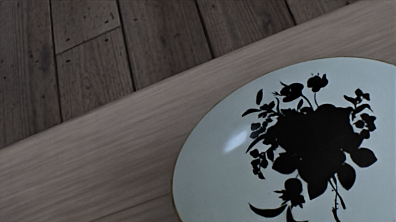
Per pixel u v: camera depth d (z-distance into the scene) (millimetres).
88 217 199
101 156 209
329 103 150
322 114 149
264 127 153
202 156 161
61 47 1300
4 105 1282
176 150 199
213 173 156
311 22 204
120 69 1210
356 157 141
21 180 216
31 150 221
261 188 147
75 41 1292
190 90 208
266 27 1131
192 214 157
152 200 194
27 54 1329
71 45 1291
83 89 1220
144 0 1274
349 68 159
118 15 1283
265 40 208
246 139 154
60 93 1239
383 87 151
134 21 1256
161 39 1207
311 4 1120
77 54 1272
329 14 203
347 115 147
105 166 206
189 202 158
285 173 145
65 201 205
